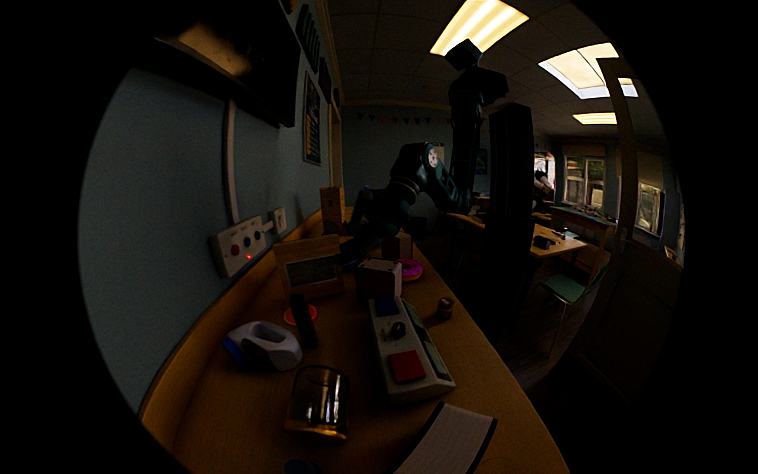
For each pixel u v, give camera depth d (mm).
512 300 648
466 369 227
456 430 88
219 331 251
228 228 326
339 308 398
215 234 284
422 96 2707
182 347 141
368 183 3434
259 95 327
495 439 100
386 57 1538
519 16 380
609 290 441
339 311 388
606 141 1600
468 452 63
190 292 213
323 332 324
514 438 89
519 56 963
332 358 265
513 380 181
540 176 1631
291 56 435
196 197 243
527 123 447
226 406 126
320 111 1334
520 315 1370
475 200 3366
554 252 943
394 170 335
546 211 3914
